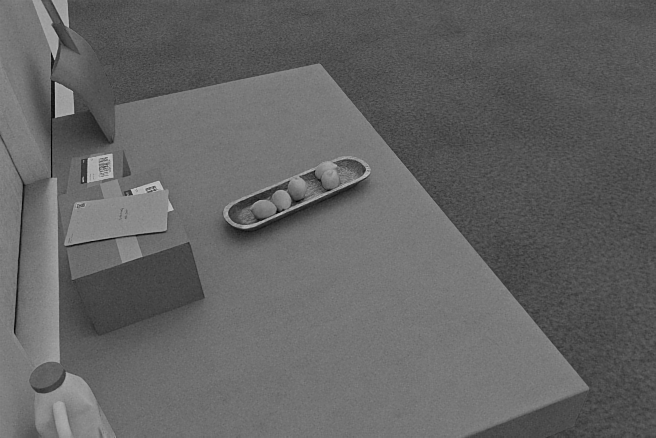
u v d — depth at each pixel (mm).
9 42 1958
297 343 1436
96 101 2103
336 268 1627
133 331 1490
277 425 1271
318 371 1372
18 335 1489
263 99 2384
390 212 1800
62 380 1061
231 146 2127
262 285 1591
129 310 1478
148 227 1472
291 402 1312
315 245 1703
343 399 1312
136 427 1283
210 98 2411
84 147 2169
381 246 1686
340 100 2347
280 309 1523
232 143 2142
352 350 1413
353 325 1471
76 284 1363
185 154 2101
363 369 1370
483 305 1500
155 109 2363
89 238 1451
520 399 1291
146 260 1410
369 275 1601
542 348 1391
